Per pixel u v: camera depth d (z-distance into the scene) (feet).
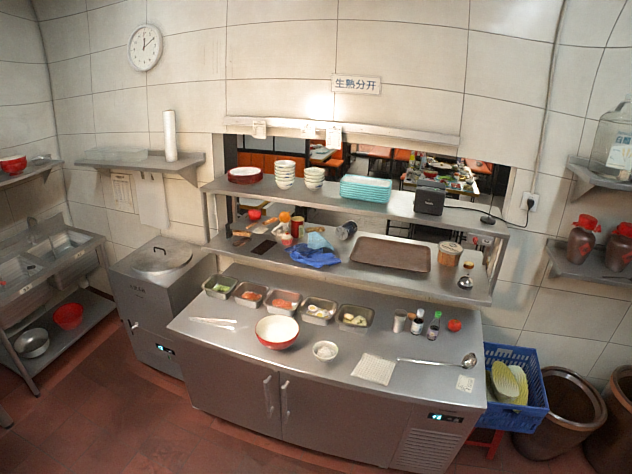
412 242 6.964
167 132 5.980
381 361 4.756
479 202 19.160
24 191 7.132
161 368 7.132
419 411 4.384
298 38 5.051
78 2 5.940
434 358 4.843
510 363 6.137
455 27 4.248
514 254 5.310
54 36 6.524
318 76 5.224
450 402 4.070
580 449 5.478
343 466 5.646
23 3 6.232
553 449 4.821
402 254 6.472
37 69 6.744
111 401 6.476
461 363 4.680
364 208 5.423
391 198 5.890
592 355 5.441
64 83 6.995
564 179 4.543
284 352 4.957
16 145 6.680
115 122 6.900
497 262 5.032
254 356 4.852
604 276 4.058
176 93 6.128
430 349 5.022
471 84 4.526
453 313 5.817
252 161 15.130
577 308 5.222
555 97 4.130
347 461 5.750
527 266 5.302
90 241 7.672
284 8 4.891
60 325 7.383
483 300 5.160
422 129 5.056
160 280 6.077
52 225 8.105
